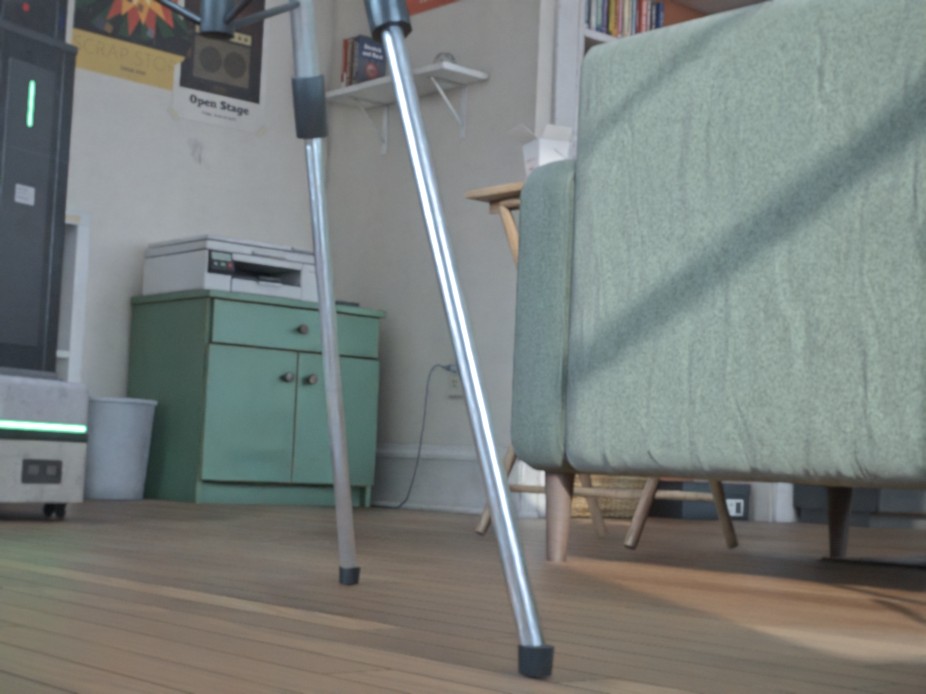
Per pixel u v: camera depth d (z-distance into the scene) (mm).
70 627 1149
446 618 1344
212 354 4300
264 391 4409
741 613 1526
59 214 2927
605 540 3062
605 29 4670
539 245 2262
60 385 2809
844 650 1228
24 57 2848
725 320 1984
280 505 4432
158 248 4577
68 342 4093
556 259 2242
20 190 2836
